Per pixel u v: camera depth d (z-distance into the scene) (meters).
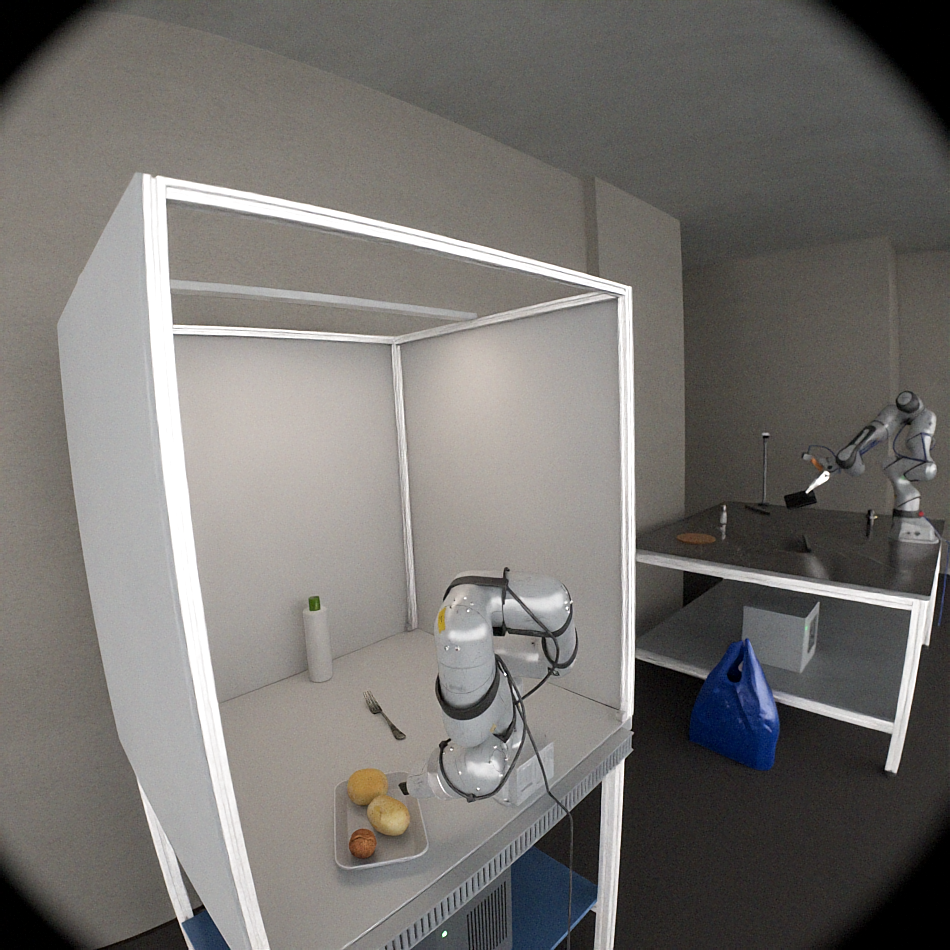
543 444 1.196
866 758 1.851
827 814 1.607
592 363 1.079
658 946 1.233
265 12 1.228
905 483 2.270
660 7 1.268
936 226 2.905
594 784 0.959
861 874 1.320
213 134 1.323
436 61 1.521
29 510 1.108
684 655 2.401
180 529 0.467
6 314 1.046
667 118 1.889
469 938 0.956
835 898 1.261
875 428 2.418
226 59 1.319
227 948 1.056
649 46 1.451
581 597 1.173
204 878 0.608
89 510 0.839
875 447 3.438
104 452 0.647
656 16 1.308
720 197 2.695
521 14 1.315
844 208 2.769
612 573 1.107
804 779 1.801
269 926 0.637
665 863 1.516
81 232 1.136
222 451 1.212
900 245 3.407
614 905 1.173
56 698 1.154
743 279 3.956
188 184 0.444
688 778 1.899
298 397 1.338
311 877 0.725
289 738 1.088
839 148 2.039
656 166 2.325
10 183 1.014
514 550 1.303
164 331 0.443
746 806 1.713
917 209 2.658
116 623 0.775
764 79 1.583
